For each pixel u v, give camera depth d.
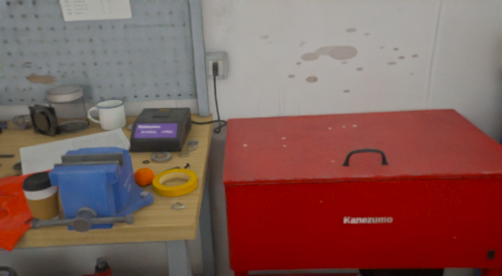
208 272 1.840
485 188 1.195
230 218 1.240
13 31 1.511
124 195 1.036
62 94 1.463
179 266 1.087
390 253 1.279
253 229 1.253
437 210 1.223
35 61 1.549
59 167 0.916
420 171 1.189
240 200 1.217
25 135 1.515
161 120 1.374
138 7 1.476
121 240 1.016
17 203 1.082
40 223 0.898
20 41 1.523
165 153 1.319
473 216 1.228
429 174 1.177
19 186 1.139
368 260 1.289
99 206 0.914
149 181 1.156
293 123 1.529
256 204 1.221
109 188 0.921
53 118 1.473
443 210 1.222
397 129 1.442
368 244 1.268
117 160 0.928
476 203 1.213
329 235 1.258
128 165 1.078
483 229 1.243
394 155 1.278
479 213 1.224
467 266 1.291
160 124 1.360
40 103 1.607
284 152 1.327
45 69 1.559
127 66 1.551
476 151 1.279
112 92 1.588
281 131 1.471
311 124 1.513
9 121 1.641
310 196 1.210
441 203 1.214
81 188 0.899
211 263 1.823
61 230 1.007
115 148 0.988
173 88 1.580
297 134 1.443
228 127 1.524
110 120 1.508
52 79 1.571
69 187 0.899
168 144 1.331
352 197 1.210
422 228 1.245
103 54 1.536
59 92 1.482
